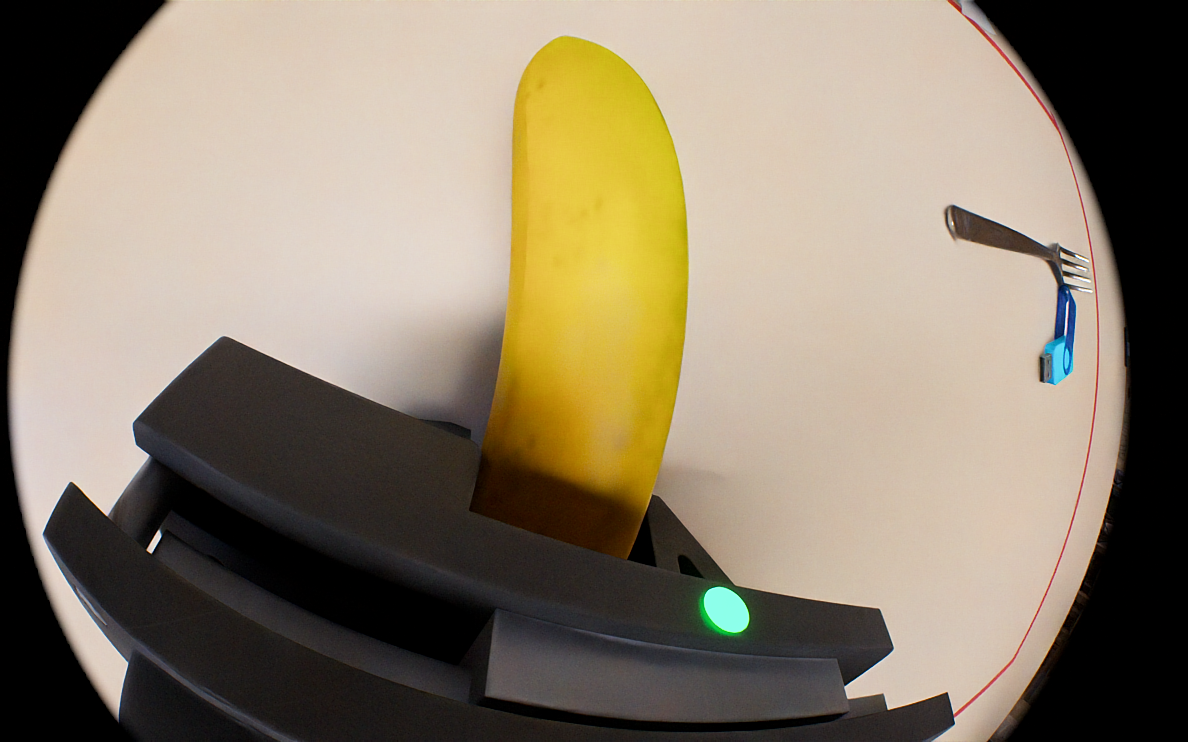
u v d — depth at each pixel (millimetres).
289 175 85
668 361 74
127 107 67
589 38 90
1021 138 115
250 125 81
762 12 93
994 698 221
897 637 136
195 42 69
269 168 84
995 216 115
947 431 122
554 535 74
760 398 108
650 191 69
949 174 109
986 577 146
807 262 105
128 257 79
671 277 72
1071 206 132
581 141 68
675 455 107
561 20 88
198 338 87
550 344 72
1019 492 141
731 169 99
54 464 79
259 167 84
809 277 106
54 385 76
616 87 68
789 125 99
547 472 73
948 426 122
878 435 116
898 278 110
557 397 72
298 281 90
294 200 87
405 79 86
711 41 93
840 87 99
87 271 75
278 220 87
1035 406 135
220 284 87
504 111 90
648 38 91
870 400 114
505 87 89
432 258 94
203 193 82
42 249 64
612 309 70
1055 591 204
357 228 90
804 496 115
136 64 61
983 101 108
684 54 93
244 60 76
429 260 94
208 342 88
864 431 115
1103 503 239
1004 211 116
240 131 81
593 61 69
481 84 89
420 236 93
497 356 99
